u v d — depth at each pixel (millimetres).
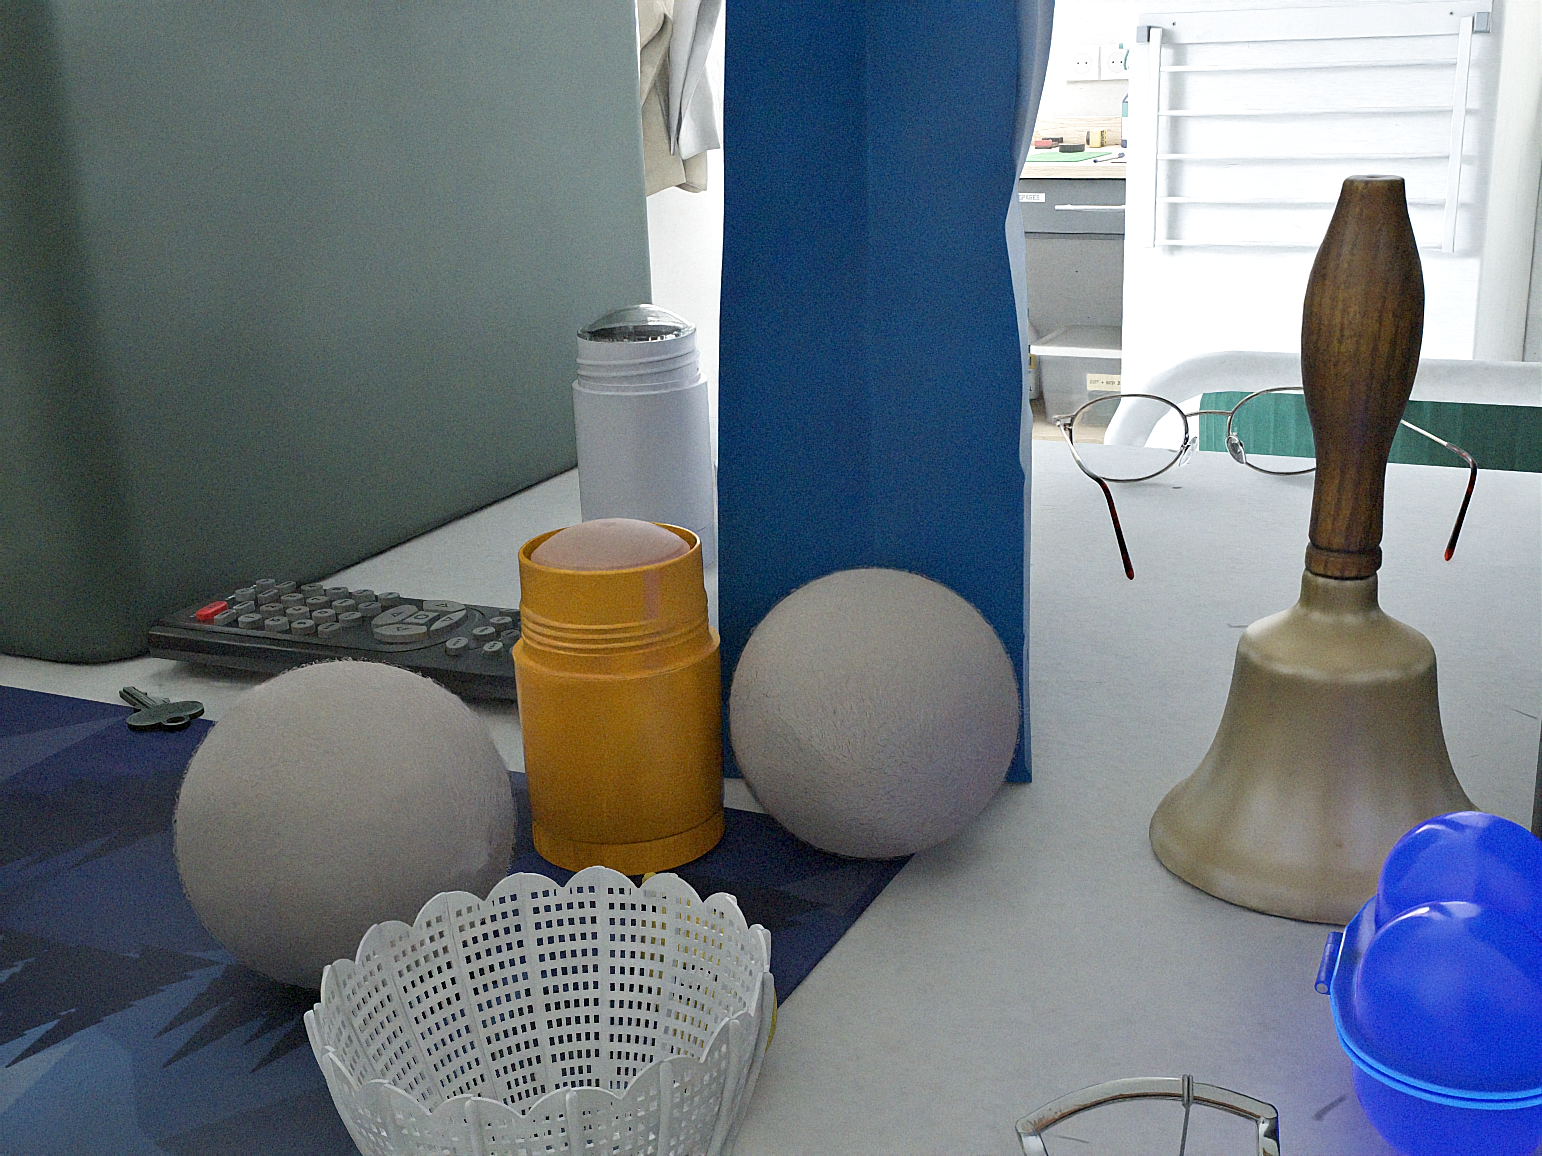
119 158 573
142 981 399
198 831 364
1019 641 471
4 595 602
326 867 355
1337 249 393
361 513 697
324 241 663
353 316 682
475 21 731
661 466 658
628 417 651
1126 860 440
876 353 471
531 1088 268
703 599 436
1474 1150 305
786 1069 359
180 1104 353
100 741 534
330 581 684
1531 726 509
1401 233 390
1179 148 3156
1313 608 420
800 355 466
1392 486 756
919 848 428
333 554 685
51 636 598
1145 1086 283
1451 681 544
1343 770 410
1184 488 766
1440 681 544
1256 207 3129
